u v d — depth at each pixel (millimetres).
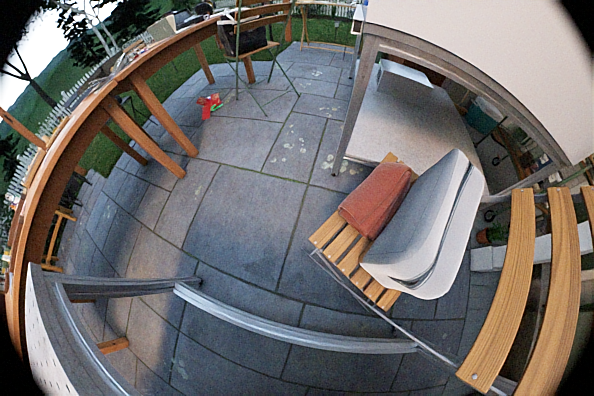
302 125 1103
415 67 1101
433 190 210
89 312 469
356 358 531
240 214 842
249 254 756
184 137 858
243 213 844
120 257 704
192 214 843
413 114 856
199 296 476
